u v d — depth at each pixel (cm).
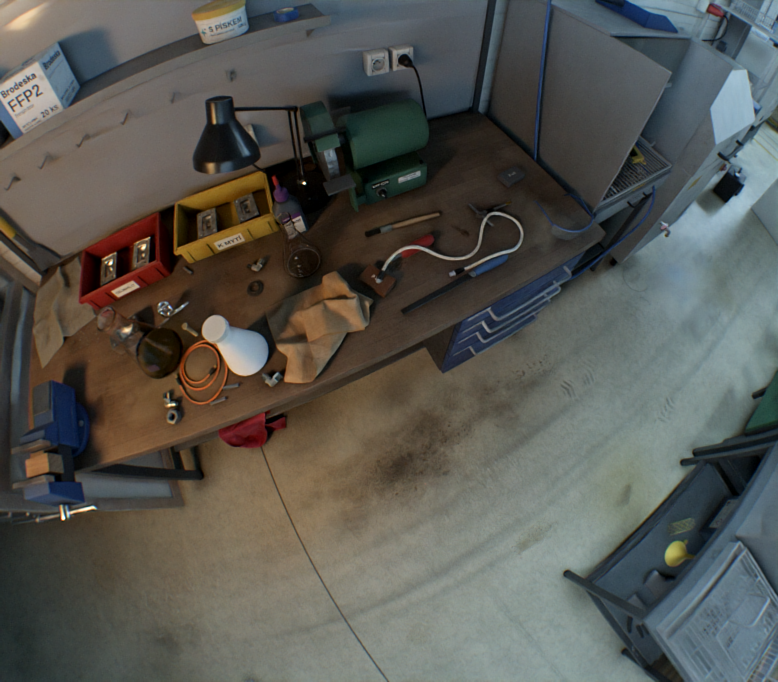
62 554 62.3
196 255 78.8
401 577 94.7
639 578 76.3
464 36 99.2
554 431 135.8
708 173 149.9
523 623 80.1
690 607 43.1
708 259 201.2
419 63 104.3
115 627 50.0
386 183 91.8
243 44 54.9
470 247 88.2
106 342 62.8
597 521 108.2
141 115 66.1
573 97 93.4
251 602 78.3
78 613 46.9
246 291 76.4
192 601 71.5
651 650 53.2
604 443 131.1
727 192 235.4
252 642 65.4
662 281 188.6
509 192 101.6
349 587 90.0
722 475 112.5
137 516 90.1
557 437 134.0
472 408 142.6
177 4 52.7
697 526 85.9
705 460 105.3
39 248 63.8
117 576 67.1
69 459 39.7
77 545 68.8
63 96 41.4
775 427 81.4
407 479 121.9
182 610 67.0
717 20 170.0
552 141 109.5
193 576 79.7
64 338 60.5
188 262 80.0
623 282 187.4
